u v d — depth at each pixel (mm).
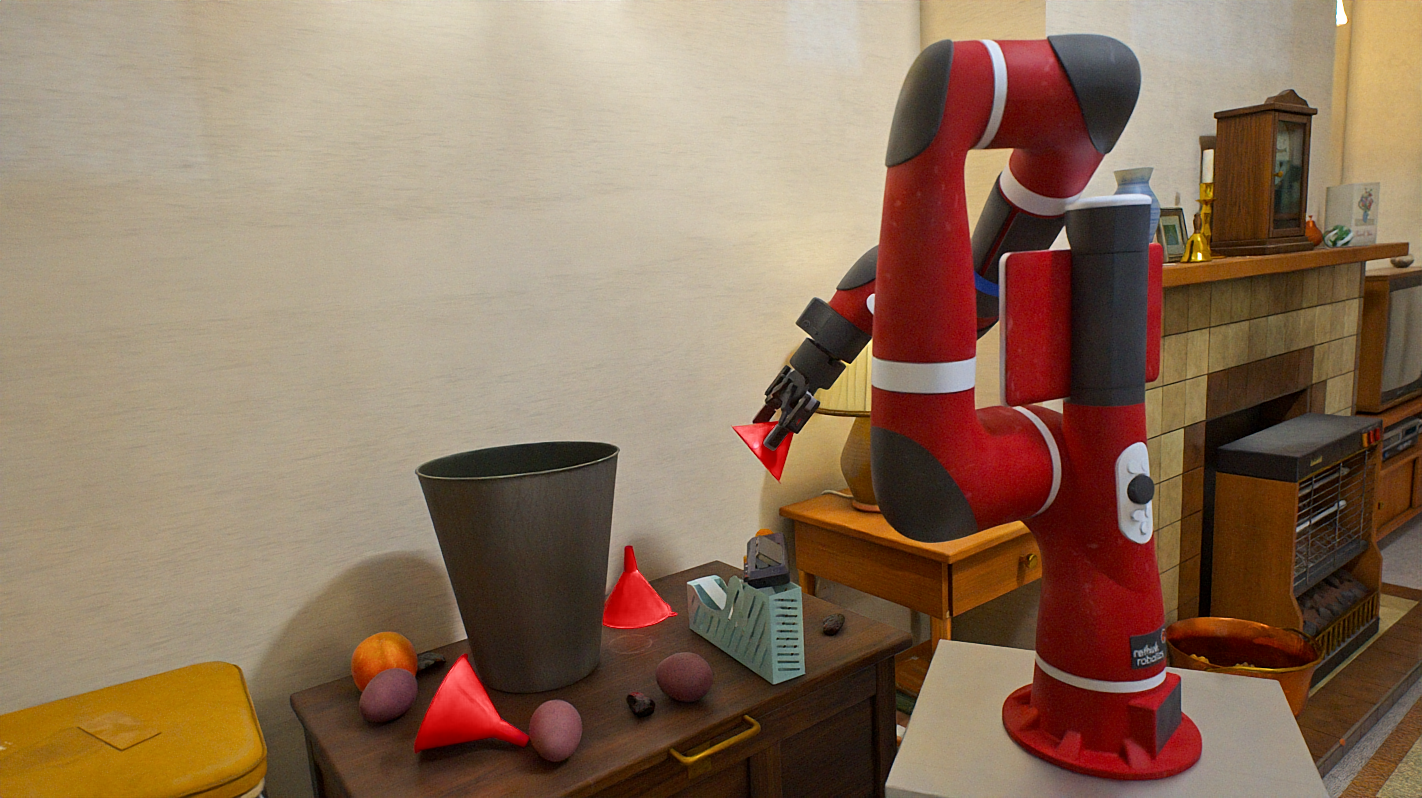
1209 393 1943
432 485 1071
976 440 890
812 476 1831
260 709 1219
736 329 1668
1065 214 918
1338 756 1764
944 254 833
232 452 1166
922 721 1044
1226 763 923
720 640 1204
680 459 1619
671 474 1609
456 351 1339
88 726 908
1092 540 931
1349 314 2416
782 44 1666
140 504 1108
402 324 1285
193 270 1118
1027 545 1593
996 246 1018
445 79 1288
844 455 1681
